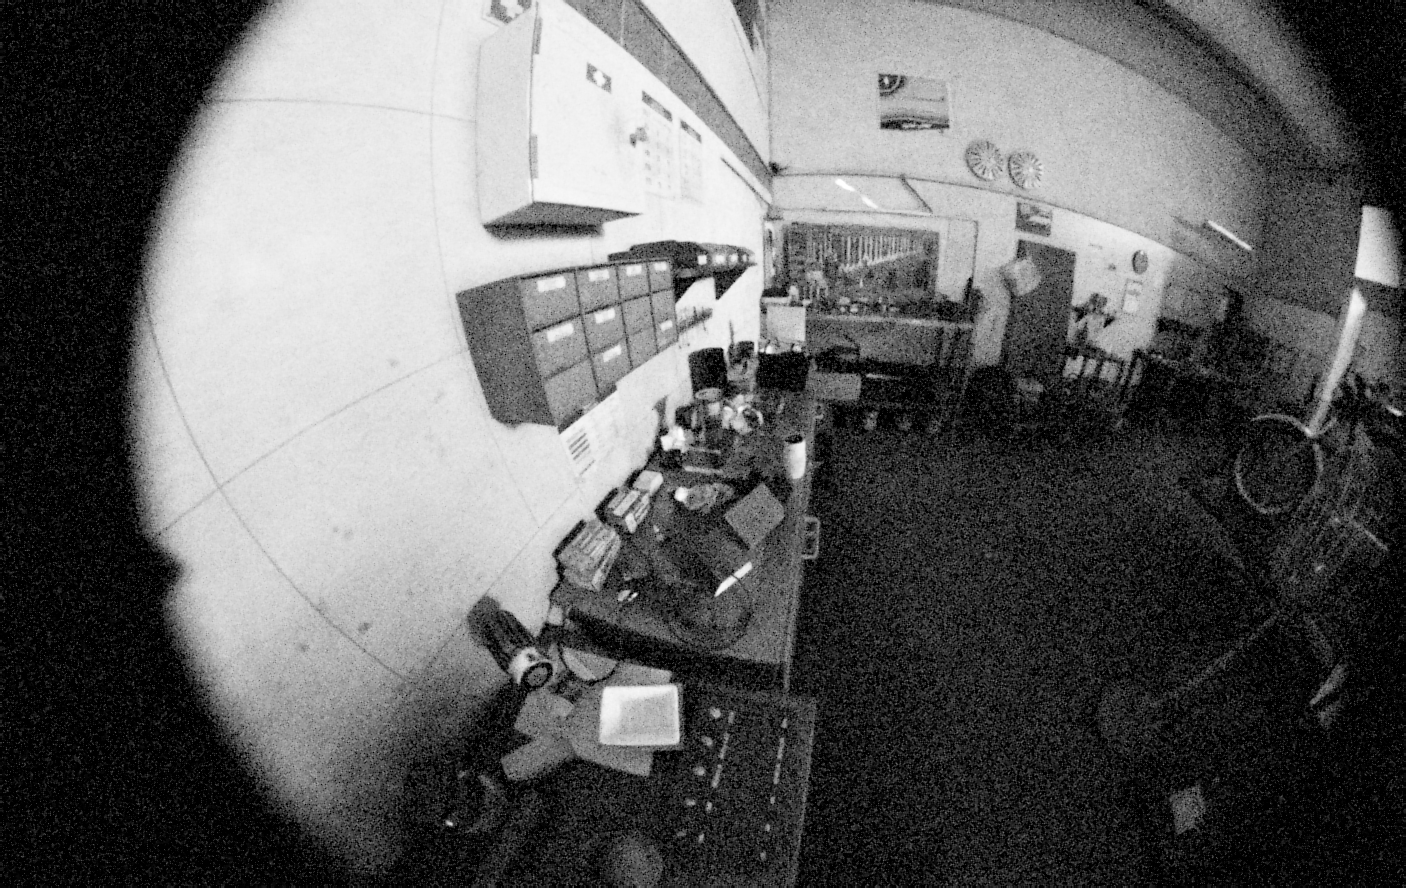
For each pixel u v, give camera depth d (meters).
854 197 2.451
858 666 0.998
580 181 0.345
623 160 0.426
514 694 0.291
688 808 0.185
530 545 0.428
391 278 0.194
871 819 0.469
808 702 0.345
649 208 0.742
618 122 0.384
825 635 1.140
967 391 3.043
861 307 2.539
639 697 0.319
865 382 2.767
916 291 2.698
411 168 0.175
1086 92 1.385
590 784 0.206
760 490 0.630
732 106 1.292
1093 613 0.917
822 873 0.324
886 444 2.472
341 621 0.106
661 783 0.228
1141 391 2.533
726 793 0.206
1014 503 1.722
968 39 1.504
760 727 0.286
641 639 0.441
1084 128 1.585
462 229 0.274
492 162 0.259
